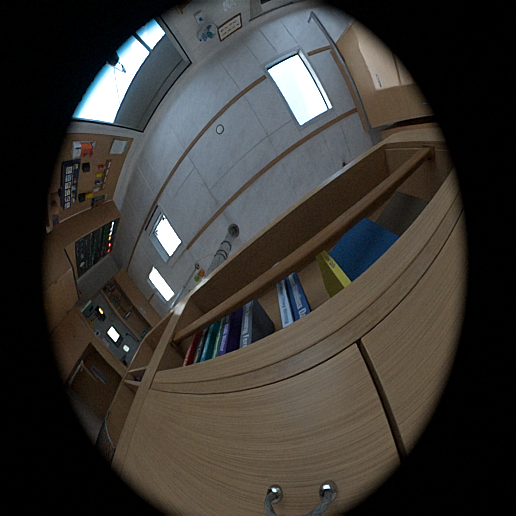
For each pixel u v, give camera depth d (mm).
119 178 972
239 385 110
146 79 619
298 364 92
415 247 61
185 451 69
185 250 1606
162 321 571
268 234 369
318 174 1208
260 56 680
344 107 833
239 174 1251
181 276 1804
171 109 886
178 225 1479
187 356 286
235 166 1216
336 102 828
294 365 93
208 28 358
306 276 380
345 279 149
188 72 679
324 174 1200
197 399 117
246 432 69
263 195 1340
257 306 289
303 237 369
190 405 115
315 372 75
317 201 323
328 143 1050
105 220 925
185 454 66
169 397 143
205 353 252
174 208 1387
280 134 1065
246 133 1071
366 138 931
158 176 1206
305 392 70
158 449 74
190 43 411
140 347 638
